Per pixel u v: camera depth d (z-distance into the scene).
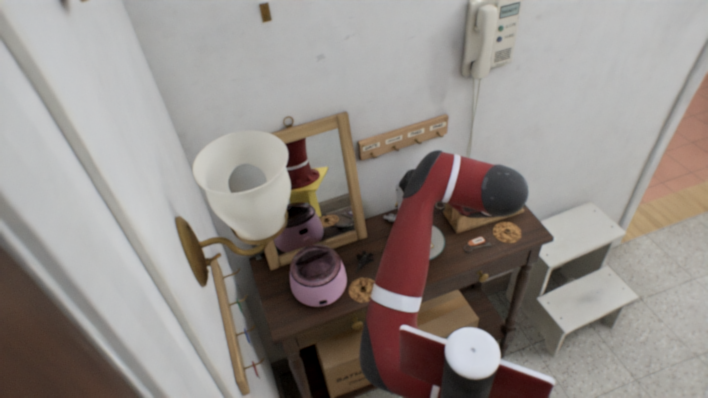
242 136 0.806
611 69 1.726
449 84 1.516
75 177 0.382
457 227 1.663
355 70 1.366
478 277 1.670
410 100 1.503
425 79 1.471
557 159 1.962
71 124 0.382
